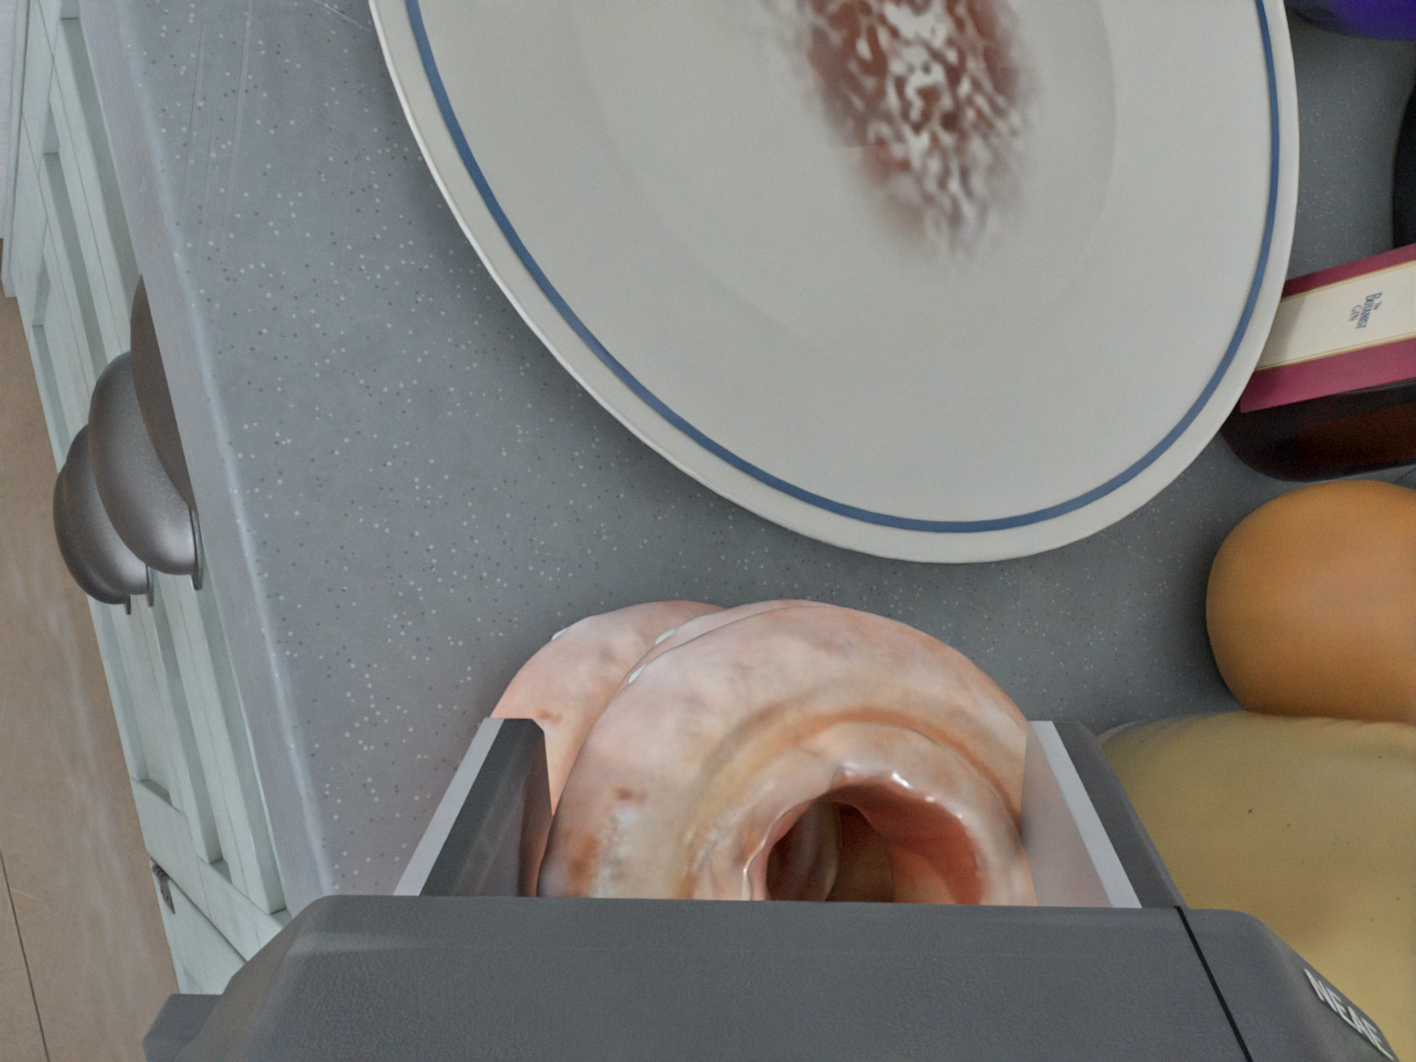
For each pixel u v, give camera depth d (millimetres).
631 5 269
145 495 462
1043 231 322
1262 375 339
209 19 232
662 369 249
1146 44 342
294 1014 112
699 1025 109
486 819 160
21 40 620
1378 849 233
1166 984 111
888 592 295
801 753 175
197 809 649
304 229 237
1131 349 321
